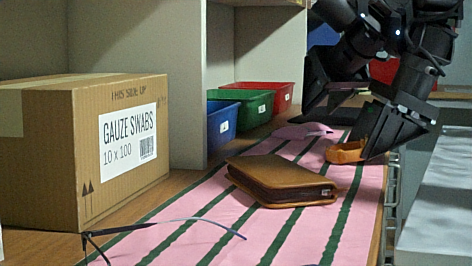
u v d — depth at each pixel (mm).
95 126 549
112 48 801
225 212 593
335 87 955
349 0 879
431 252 440
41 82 589
